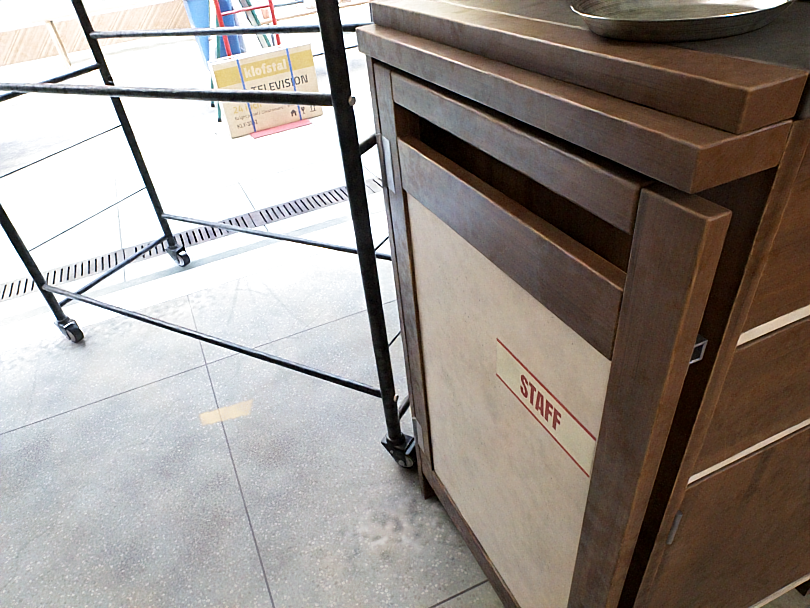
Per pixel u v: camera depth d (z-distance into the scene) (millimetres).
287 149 2986
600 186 364
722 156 289
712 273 322
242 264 2064
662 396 377
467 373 719
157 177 2895
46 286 1669
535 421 581
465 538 980
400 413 1210
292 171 2730
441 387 840
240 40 3829
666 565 601
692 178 291
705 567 658
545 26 430
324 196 2454
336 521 1172
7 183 3114
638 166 322
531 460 623
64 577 1141
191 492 1275
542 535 664
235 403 1490
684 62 316
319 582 1070
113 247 2313
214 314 1833
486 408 698
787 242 358
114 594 1099
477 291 609
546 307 477
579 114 353
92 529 1226
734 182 339
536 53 406
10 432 1504
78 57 5319
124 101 4289
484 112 471
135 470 1346
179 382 1584
